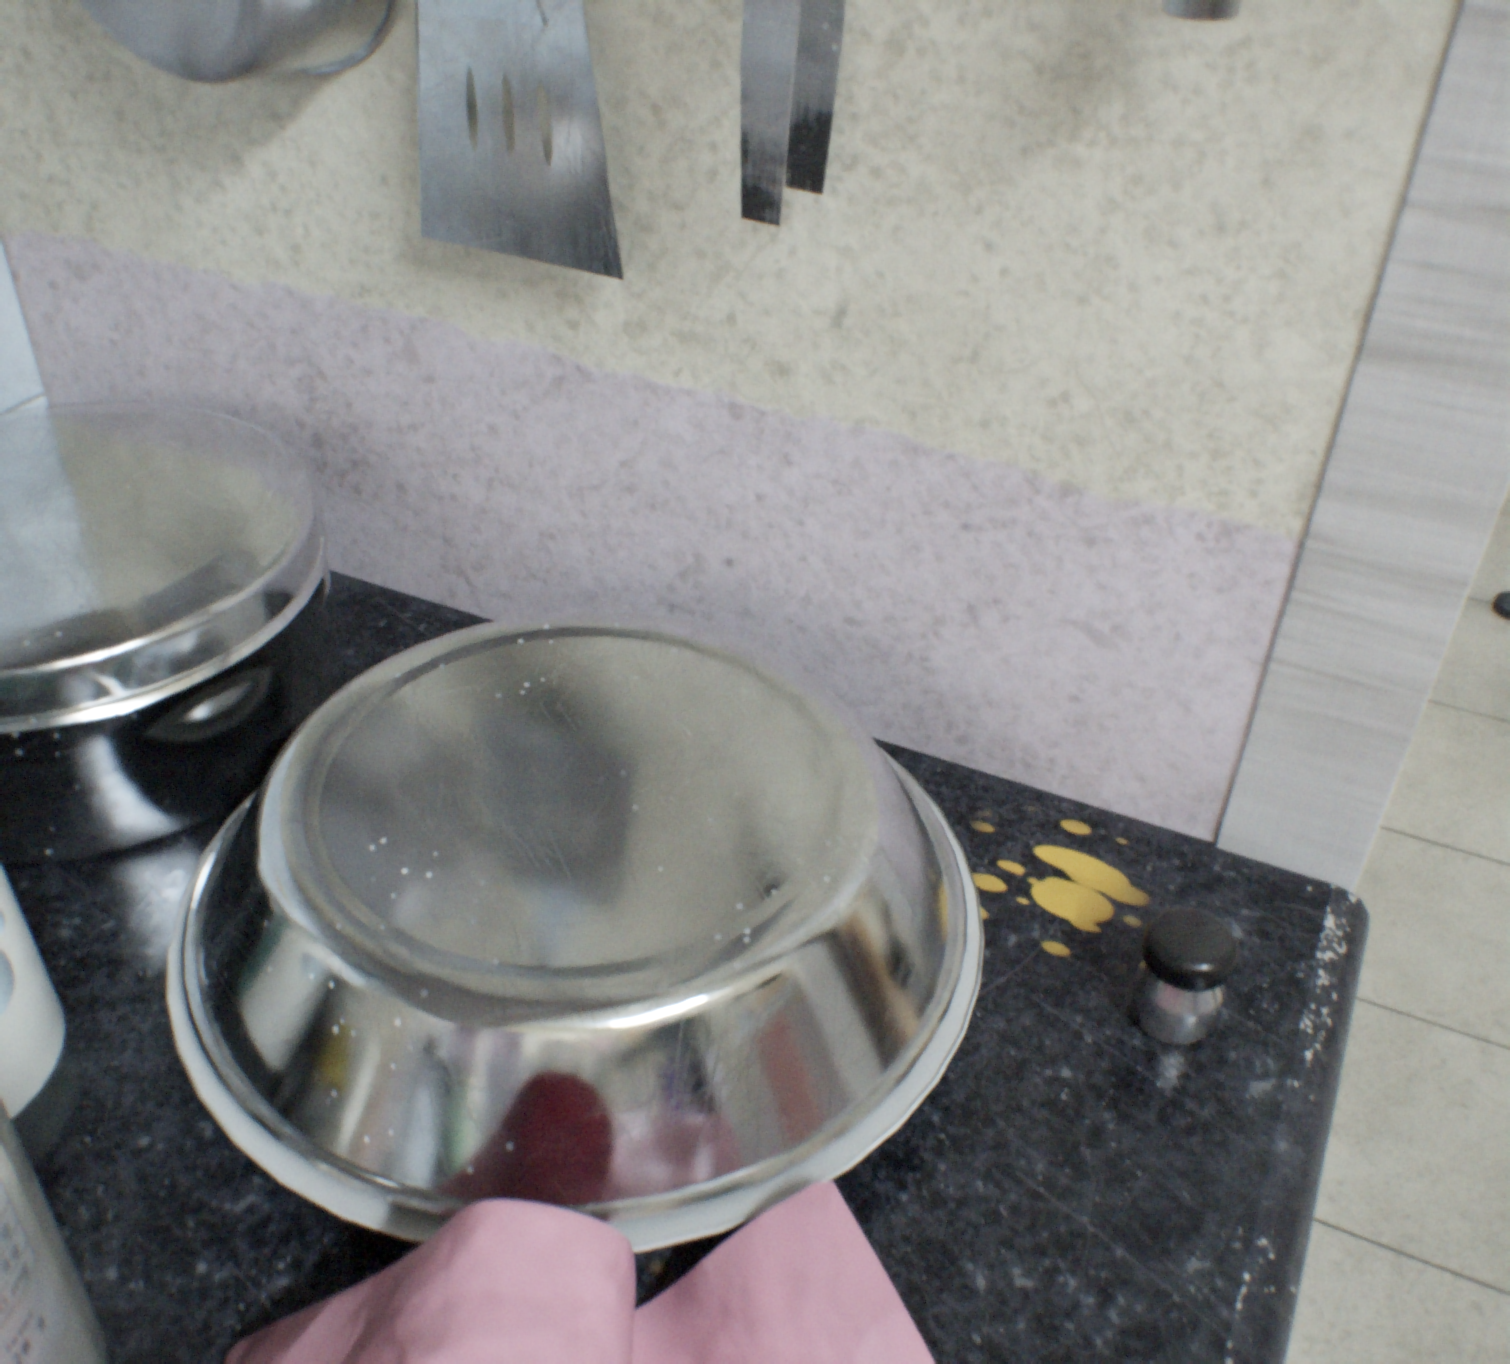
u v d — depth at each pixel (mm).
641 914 369
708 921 368
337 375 547
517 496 542
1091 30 372
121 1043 414
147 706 449
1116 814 502
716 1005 350
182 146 519
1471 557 402
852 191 423
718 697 440
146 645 438
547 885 376
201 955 401
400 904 369
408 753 416
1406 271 370
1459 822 1839
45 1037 371
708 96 426
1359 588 420
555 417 514
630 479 515
